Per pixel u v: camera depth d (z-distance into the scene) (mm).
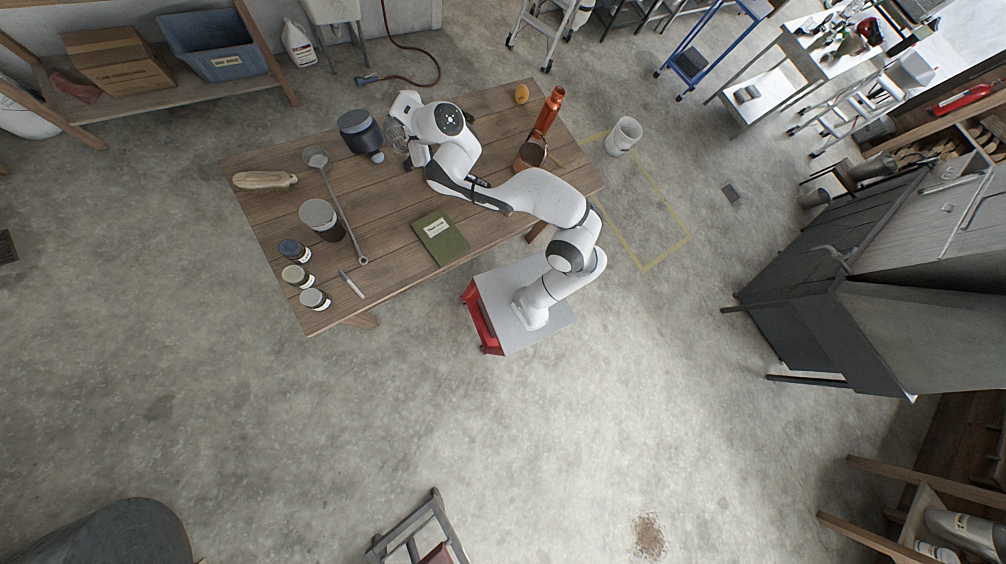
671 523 1887
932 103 3590
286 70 2063
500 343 1260
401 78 2295
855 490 2355
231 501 1370
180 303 1529
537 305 967
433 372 1762
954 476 2398
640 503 1871
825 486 2288
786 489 2187
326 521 1440
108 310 1445
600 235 2395
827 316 1863
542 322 1322
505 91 1421
